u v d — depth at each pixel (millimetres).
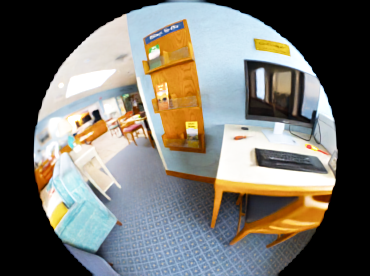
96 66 1542
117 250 587
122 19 452
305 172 231
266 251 420
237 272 365
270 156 340
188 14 272
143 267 480
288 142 395
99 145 3471
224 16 226
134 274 404
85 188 528
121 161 2006
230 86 562
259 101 396
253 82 353
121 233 761
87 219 468
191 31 377
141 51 558
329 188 114
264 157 345
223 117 719
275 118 404
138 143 2633
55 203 459
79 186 477
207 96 668
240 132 593
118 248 608
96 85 3047
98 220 564
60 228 231
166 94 724
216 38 372
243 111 628
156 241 711
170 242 699
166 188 1257
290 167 268
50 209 368
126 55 1988
